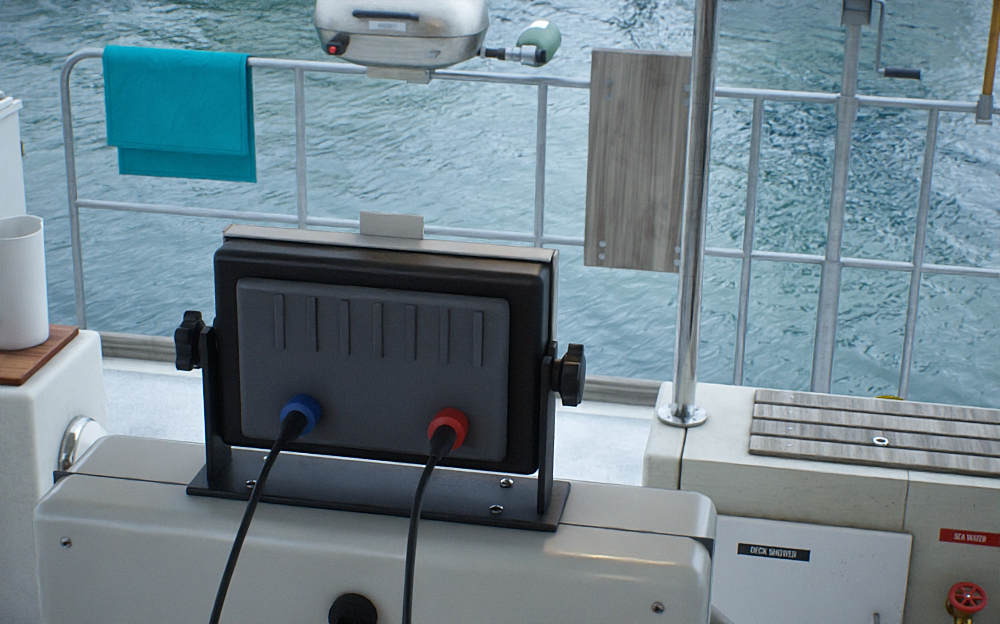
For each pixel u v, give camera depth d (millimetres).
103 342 5006
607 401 4790
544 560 1104
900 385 4585
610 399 4786
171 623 1164
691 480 2633
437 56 4160
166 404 4710
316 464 1204
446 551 1113
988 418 2760
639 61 4357
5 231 2954
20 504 2865
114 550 1152
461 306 1095
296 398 1127
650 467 2638
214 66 4585
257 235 1148
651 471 2640
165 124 4668
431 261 1116
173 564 1147
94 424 2985
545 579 1102
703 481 2630
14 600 2935
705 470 2623
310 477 1185
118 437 1252
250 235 1149
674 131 4405
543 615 1111
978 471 2584
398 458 1156
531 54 4226
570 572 1099
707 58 2536
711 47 2531
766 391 2842
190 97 4628
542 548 1112
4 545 2899
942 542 2596
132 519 1146
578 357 1116
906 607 2644
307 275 1120
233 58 4581
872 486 2584
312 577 1132
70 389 2946
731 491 2628
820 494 2604
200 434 4537
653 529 1139
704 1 2507
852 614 2647
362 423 1136
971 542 2587
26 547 2893
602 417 4693
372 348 1116
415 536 1021
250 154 4717
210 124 4646
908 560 2600
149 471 1202
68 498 1162
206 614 1157
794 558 2630
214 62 4585
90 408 3039
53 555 1162
